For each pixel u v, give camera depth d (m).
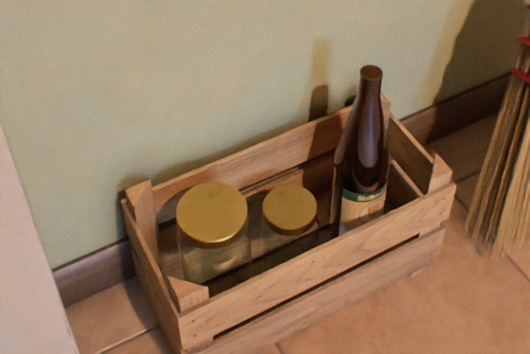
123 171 0.842
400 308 0.913
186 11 0.751
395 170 0.973
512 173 0.906
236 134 0.900
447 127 1.102
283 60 0.864
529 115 0.859
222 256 0.950
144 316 0.905
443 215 0.886
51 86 0.723
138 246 0.827
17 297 0.607
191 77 0.808
